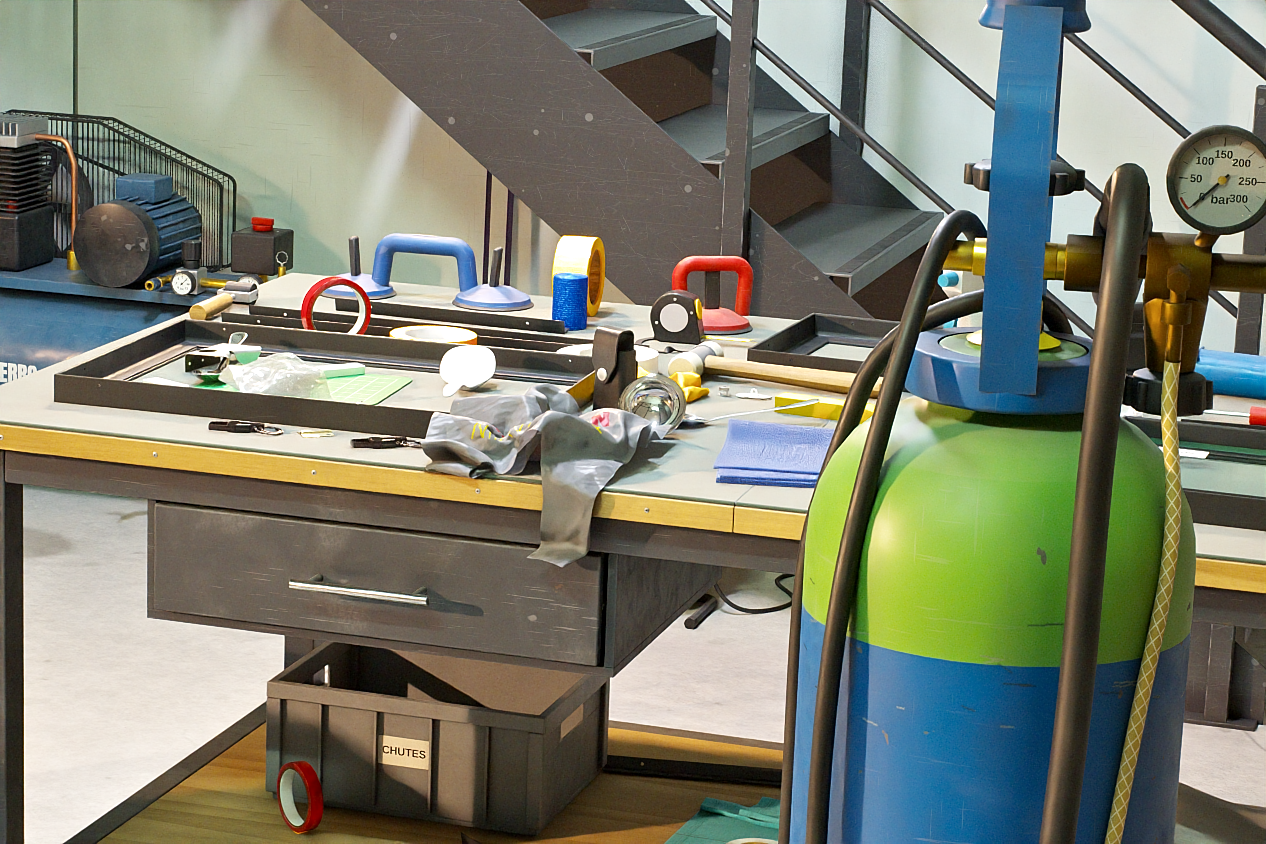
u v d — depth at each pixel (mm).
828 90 6438
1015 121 1686
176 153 6899
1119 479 1747
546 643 3570
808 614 1817
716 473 3563
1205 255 1760
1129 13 6226
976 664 1731
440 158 6718
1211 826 3850
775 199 6459
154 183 6513
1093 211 6326
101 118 6799
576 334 4342
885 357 1855
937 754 1748
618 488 3475
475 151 5726
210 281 6447
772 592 6229
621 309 4542
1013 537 1720
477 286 4536
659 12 6435
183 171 6699
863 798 1779
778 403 3892
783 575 6328
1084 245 1778
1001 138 1688
